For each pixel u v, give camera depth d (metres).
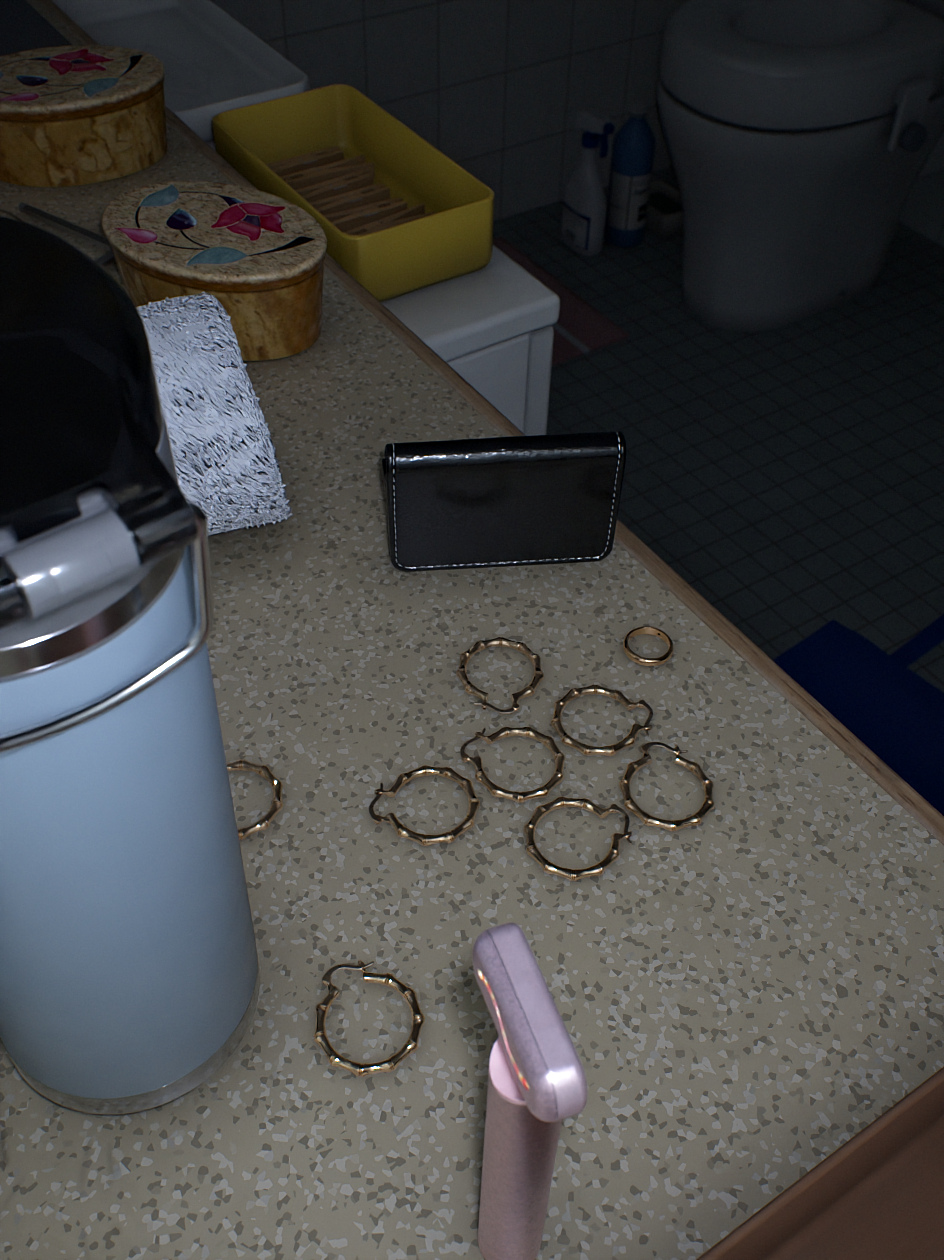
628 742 0.483
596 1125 0.383
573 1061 0.248
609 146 2.637
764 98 1.927
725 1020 0.408
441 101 2.343
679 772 0.478
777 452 2.072
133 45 1.061
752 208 2.099
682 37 1.988
